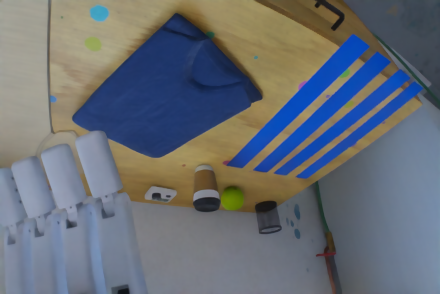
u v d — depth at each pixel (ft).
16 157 1.741
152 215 2.725
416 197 2.517
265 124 1.769
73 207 0.373
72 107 1.426
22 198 0.360
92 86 1.318
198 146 1.913
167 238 2.667
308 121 1.776
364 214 3.118
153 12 1.019
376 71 1.403
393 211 2.752
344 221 3.388
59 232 0.379
